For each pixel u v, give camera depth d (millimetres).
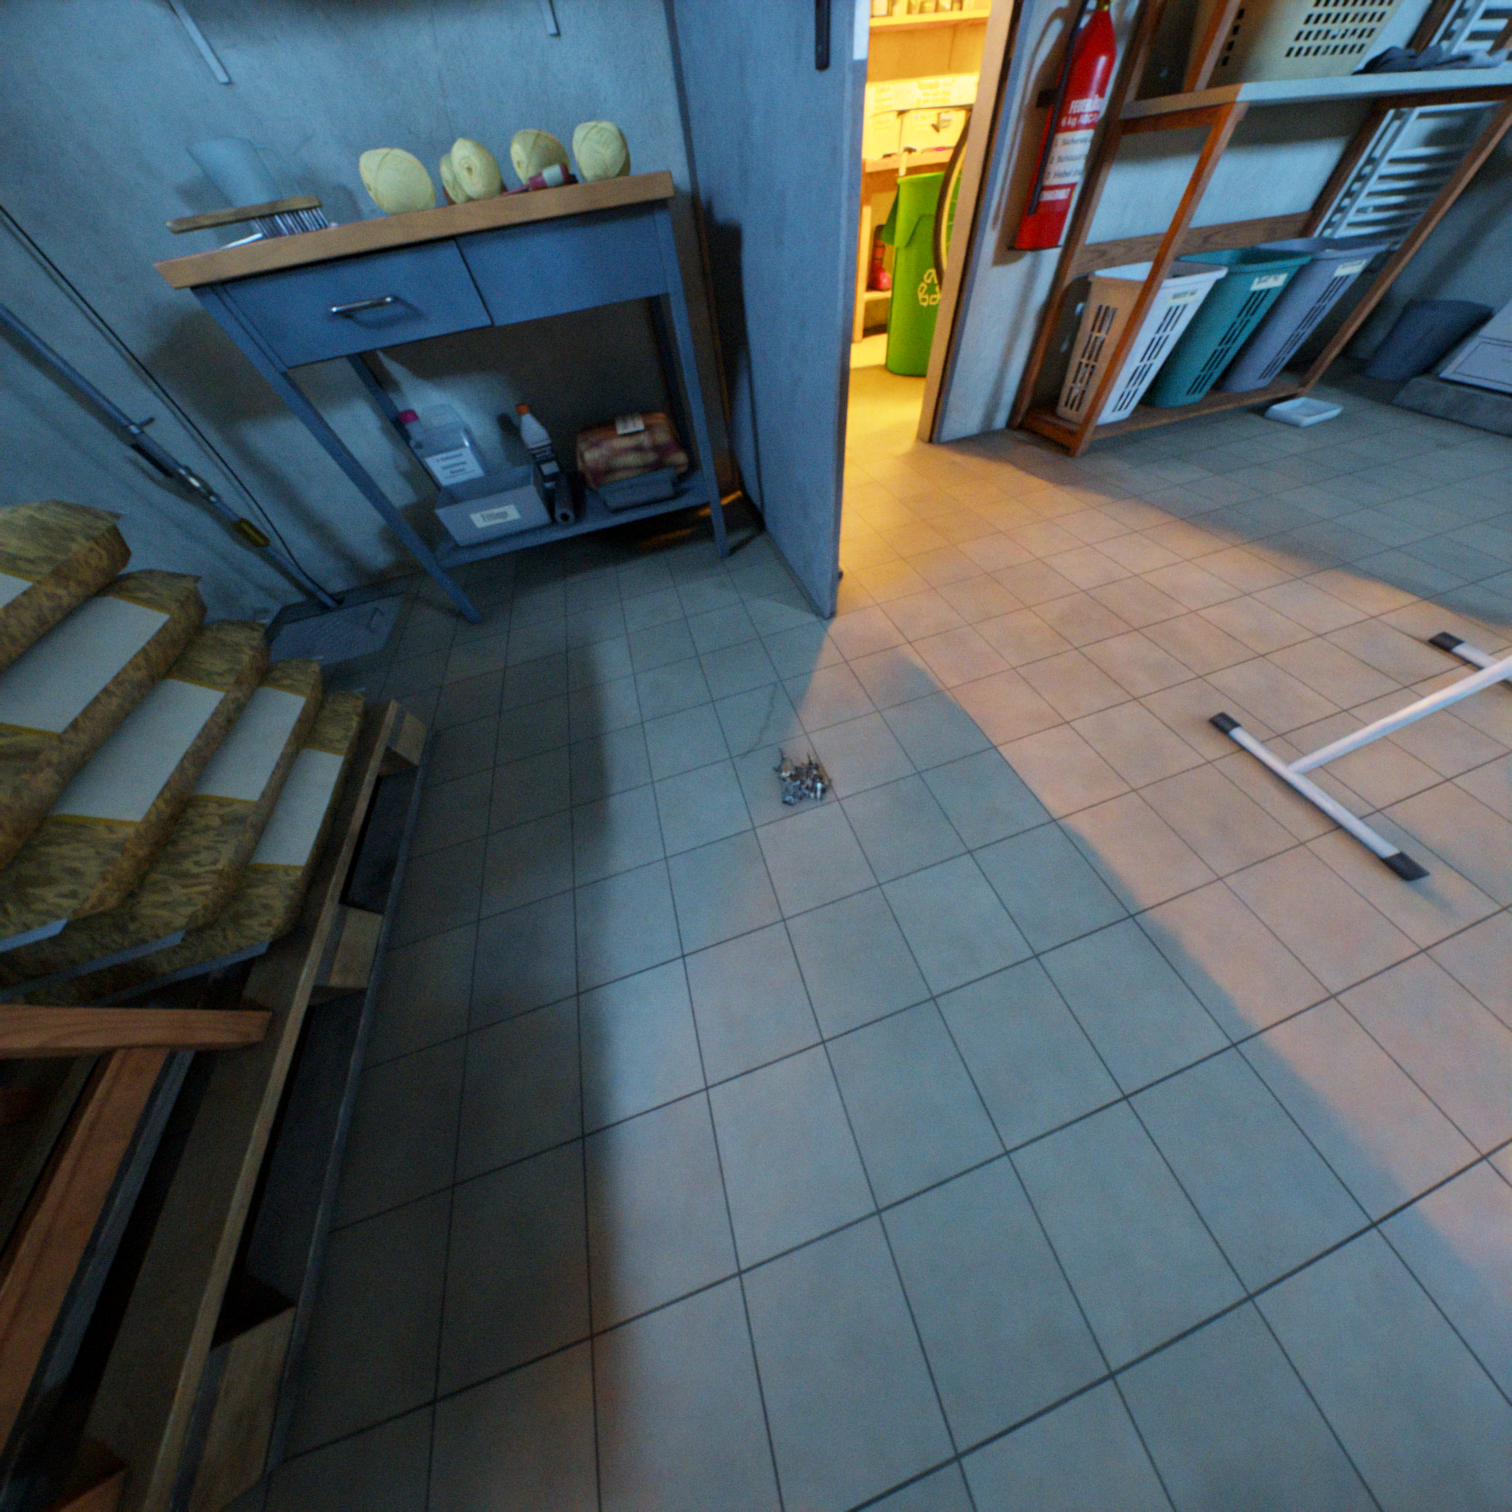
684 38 901
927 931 717
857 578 1345
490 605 1467
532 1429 454
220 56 804
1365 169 1541
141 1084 471
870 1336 471
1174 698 951
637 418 1352
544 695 1164
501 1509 424
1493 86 1175
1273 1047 581
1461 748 810
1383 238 1696
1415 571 1123
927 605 1231
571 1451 443
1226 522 1339
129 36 760
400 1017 718
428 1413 466
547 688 1180
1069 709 961
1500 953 612
